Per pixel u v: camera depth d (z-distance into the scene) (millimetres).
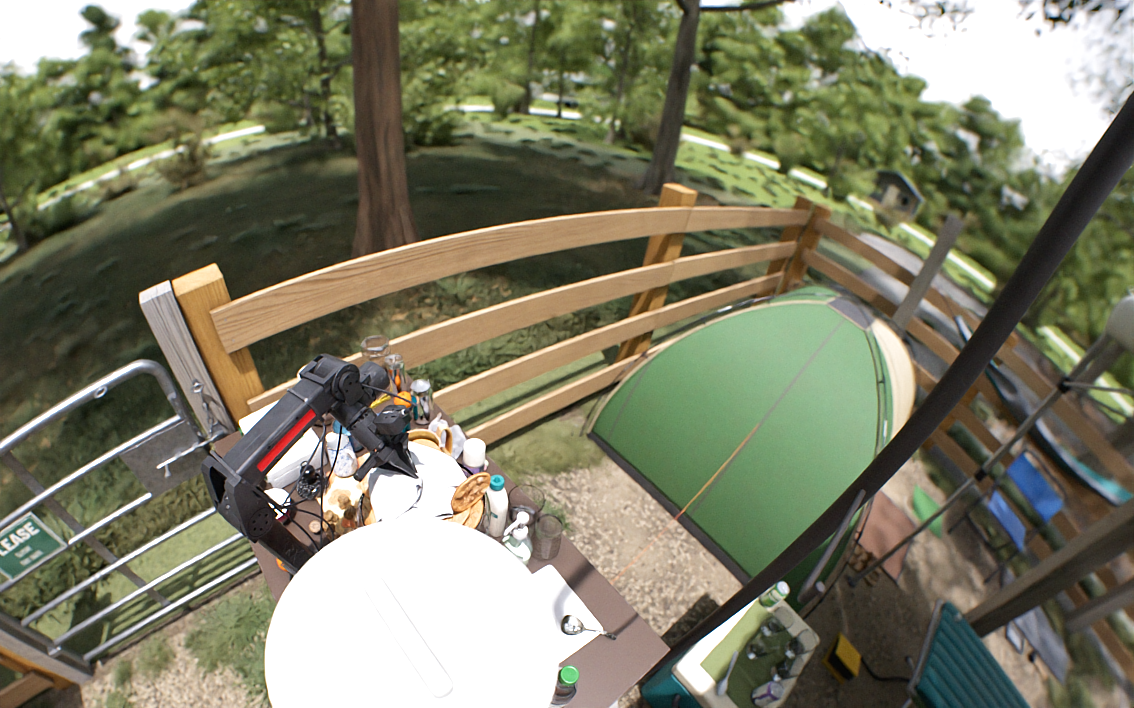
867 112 10536
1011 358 1685
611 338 2241
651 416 2052
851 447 1420
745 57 23374
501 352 2919
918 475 2487
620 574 1957
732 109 26546
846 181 12576
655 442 2078
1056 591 915
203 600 1793
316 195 5588
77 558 1724
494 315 1624
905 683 1547
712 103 28778
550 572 970
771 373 1633
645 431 2104
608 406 2234
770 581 646
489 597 453
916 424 347
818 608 1835
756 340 1677
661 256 2051
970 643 1194
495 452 2359
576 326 3094
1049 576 943
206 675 1587
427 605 445
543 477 2295
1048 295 7971
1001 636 1626
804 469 1554
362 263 1147
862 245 2403
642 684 1651
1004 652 1556
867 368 1421
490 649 419
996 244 20878
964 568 1960
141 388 2632
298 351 2845
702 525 2007
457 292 3277
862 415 1399
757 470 1705
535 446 2389
